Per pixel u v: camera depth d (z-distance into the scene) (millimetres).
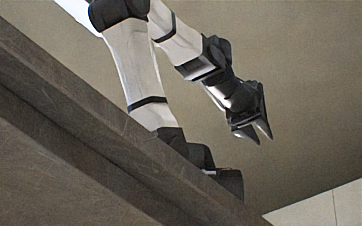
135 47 1255
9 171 1010
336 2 3283
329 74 3665
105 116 928
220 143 4110
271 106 3860
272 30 3425
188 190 1047
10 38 830
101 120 922
